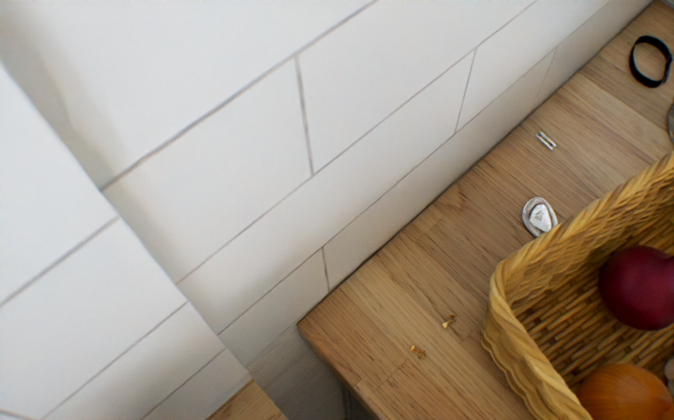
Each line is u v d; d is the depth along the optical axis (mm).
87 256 212
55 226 189
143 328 282
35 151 163
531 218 520
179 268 284
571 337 461
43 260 196
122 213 223
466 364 459
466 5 318
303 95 261
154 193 229
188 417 427
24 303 203
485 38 370
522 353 351
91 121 181
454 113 423
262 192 294
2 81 140
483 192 541
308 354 601
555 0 418
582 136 570
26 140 158
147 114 197
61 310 222
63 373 255
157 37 178
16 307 201
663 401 358
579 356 453
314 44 240
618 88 600
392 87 320
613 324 466
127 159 205
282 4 209
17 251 183
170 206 243
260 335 443
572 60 574
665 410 357
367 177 383
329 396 884
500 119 524
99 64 168
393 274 502
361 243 470
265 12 206
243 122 241
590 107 589
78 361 258
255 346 452
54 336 231
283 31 220
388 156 385
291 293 429
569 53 547
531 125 579
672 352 450
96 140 188
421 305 487
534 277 428
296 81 249
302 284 433
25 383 237
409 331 475
